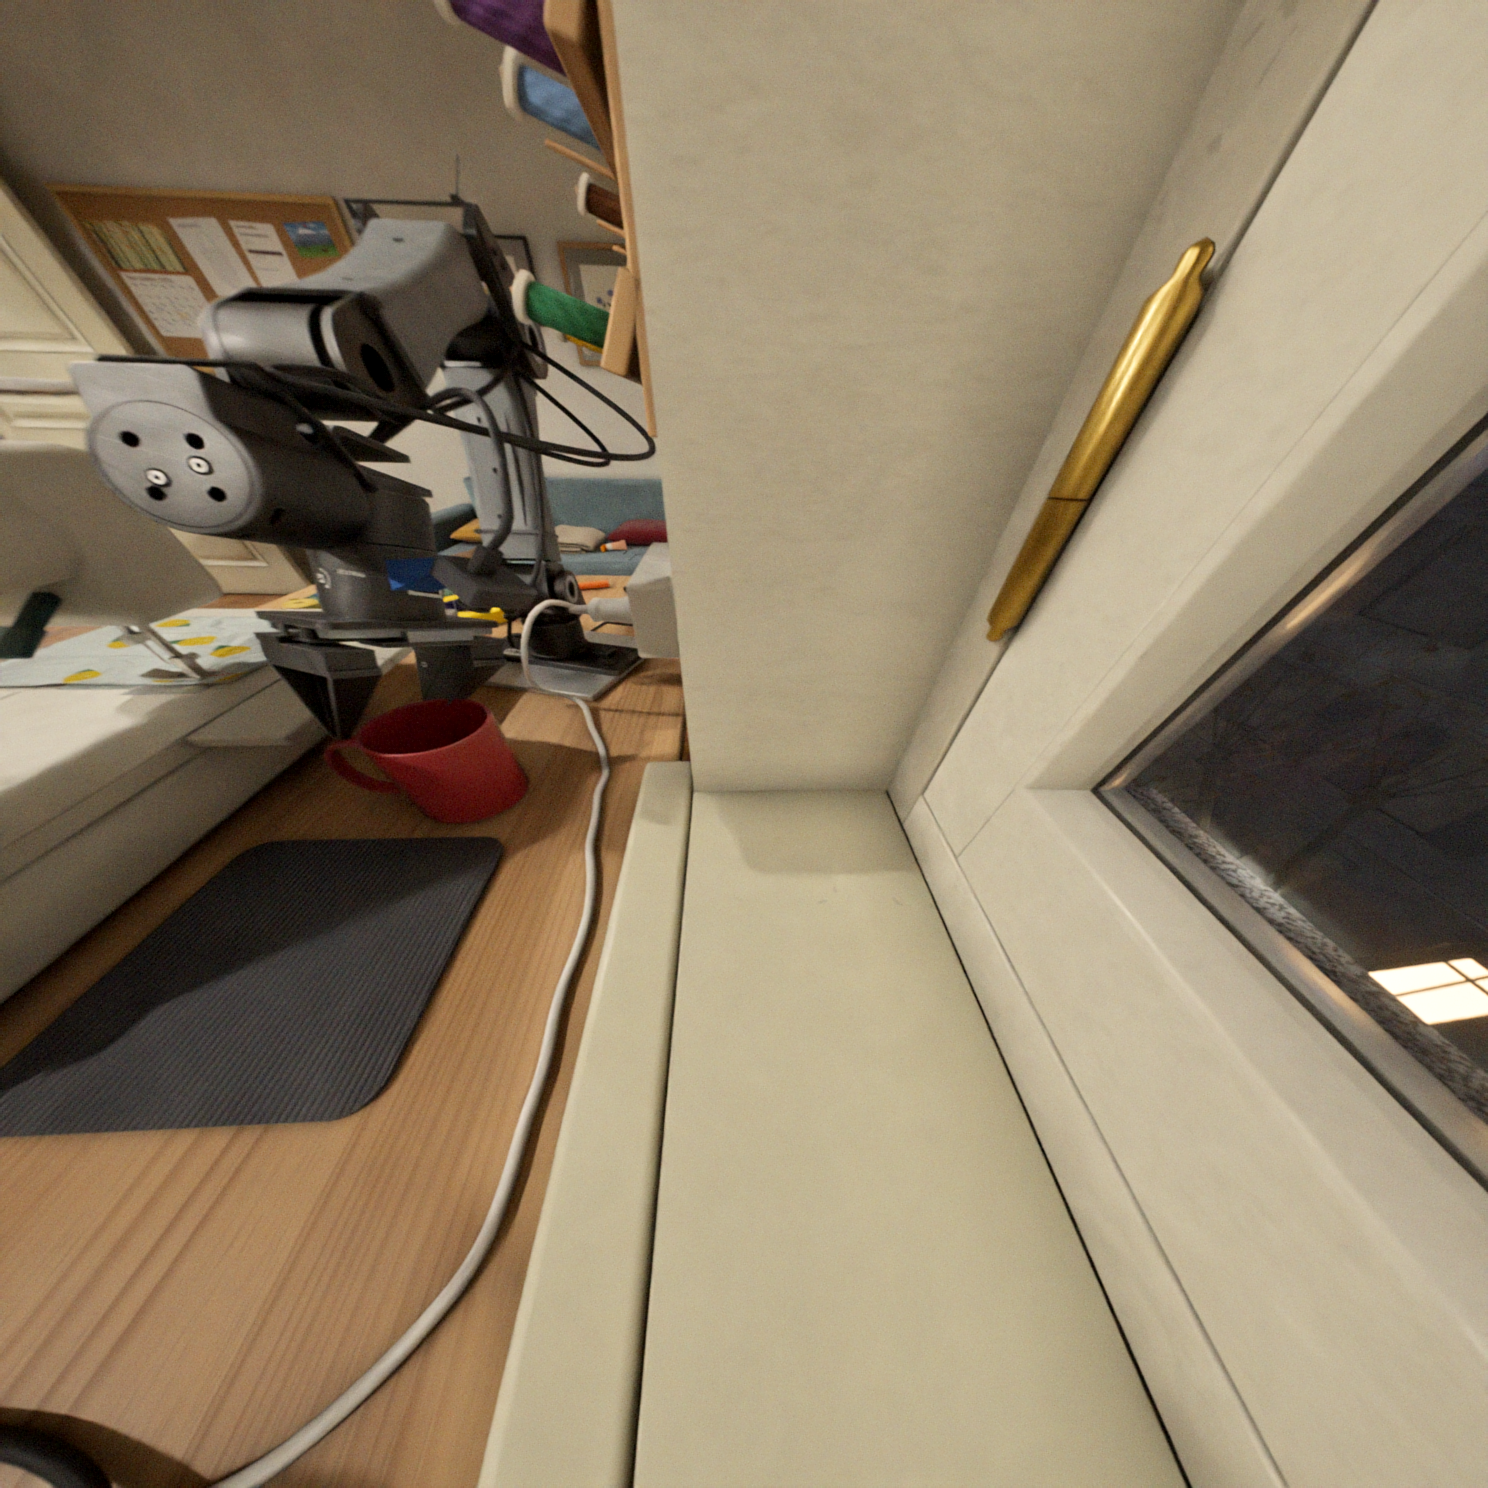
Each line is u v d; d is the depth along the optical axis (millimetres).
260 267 1817
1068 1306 144
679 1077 192
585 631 655
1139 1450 124
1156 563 128
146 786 294
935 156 121
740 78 111
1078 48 109
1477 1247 81
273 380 191
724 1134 177
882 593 219
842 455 174
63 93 1513
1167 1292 126
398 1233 177
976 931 221
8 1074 213
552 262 1840
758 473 177
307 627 248
